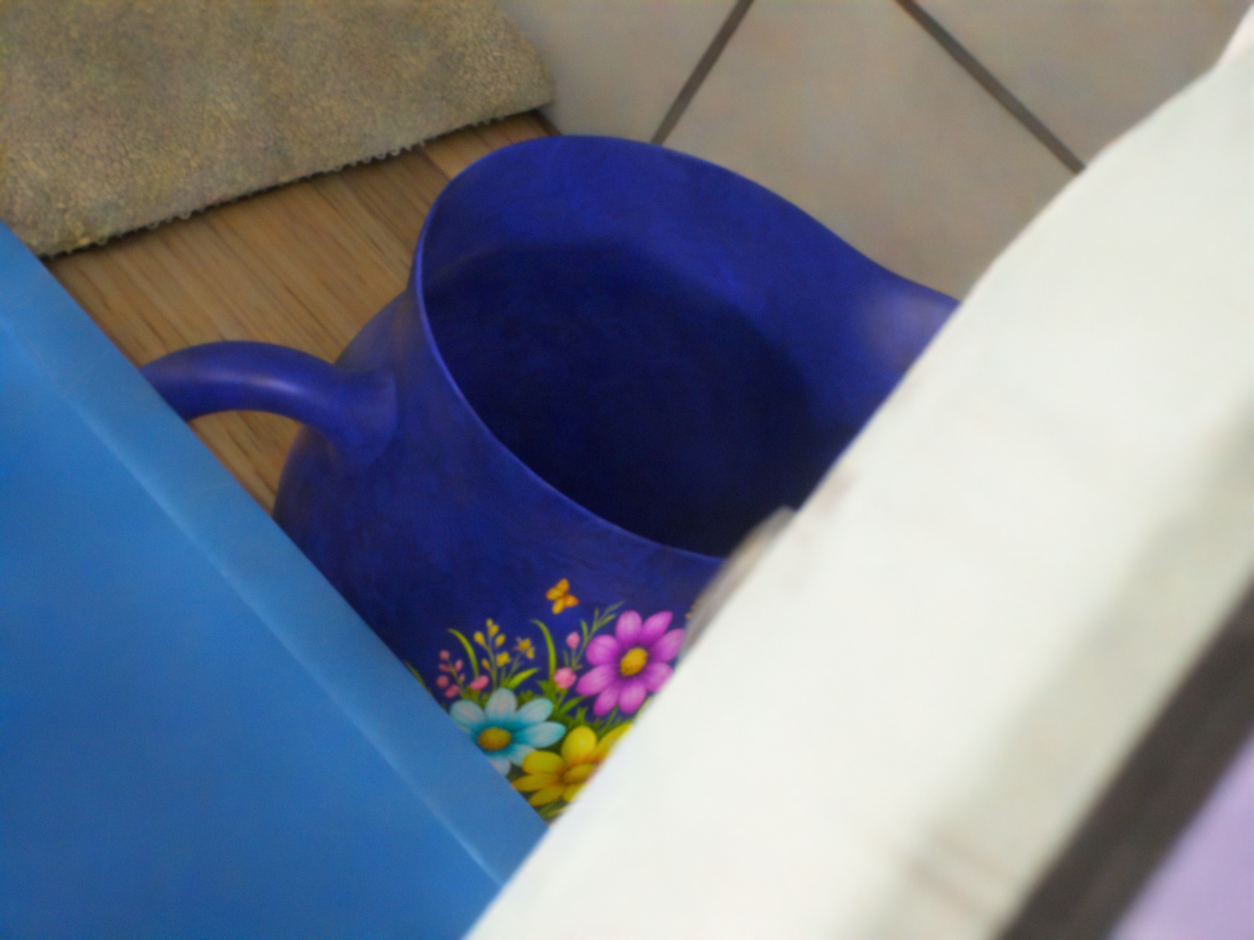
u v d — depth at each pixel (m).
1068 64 0.496
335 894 0.300
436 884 0.288
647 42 0.569
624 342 0.454
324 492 0.392
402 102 0.565
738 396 0.447
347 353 0.405
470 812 0.285
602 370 0.462
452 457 0.365
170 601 0.300
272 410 0.373
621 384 0.463
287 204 0.538
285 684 0.292
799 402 0.430
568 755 0.396
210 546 0.293
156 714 0.310
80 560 0.308
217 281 0.514
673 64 0.566
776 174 0.560
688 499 0.466
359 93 0.559
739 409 0.449
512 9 0.593
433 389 0.362
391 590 0.382
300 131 0.543
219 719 0.302
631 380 0.461
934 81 0.520
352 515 0.385
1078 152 0.504
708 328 0.440
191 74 0.537
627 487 0.475
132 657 0.309
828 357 0.421
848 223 0.552
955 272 0.538
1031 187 0.515
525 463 0.478
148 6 0.546
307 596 0.295
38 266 0.309
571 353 0.460
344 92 0.556
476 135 0.582
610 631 0.375
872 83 0.531
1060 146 0.506
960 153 0.523
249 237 0.527
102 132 0.513
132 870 0.324
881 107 0.532
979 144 0.519
